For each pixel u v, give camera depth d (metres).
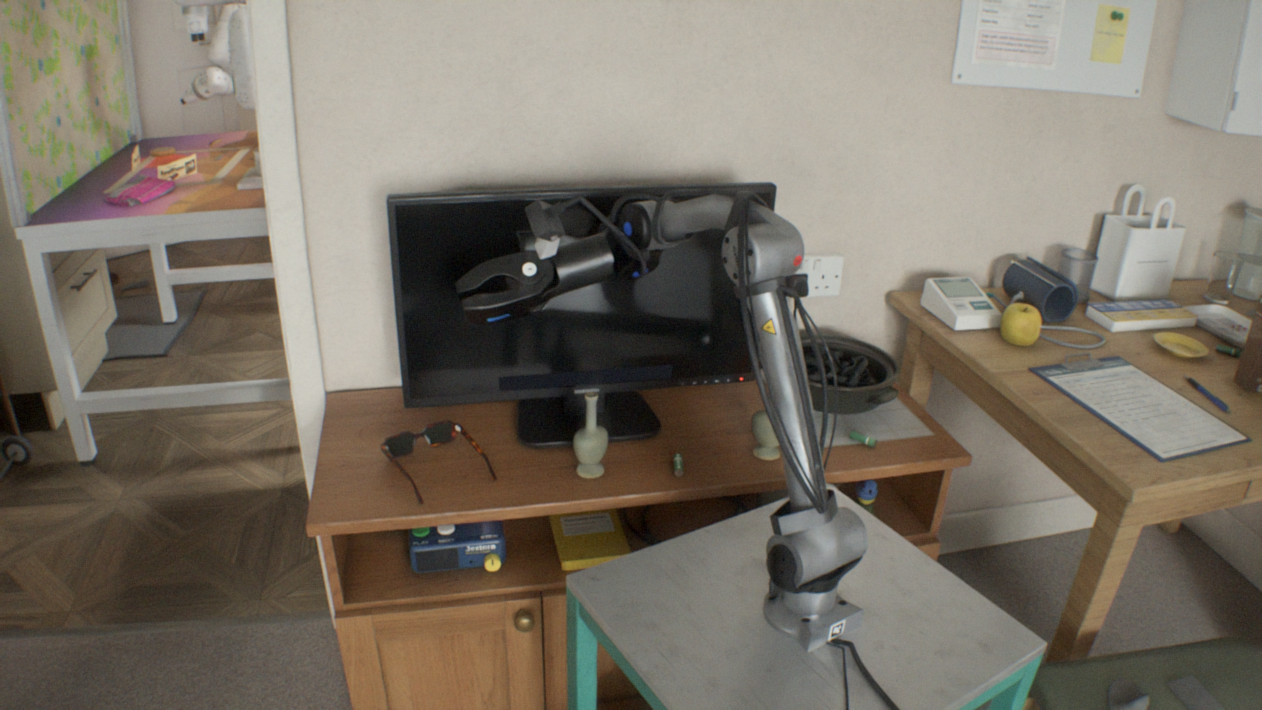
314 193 1.445
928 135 1.661
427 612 1.361
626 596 1.075
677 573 1.118
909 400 1.646
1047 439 1.371
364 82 1.384
